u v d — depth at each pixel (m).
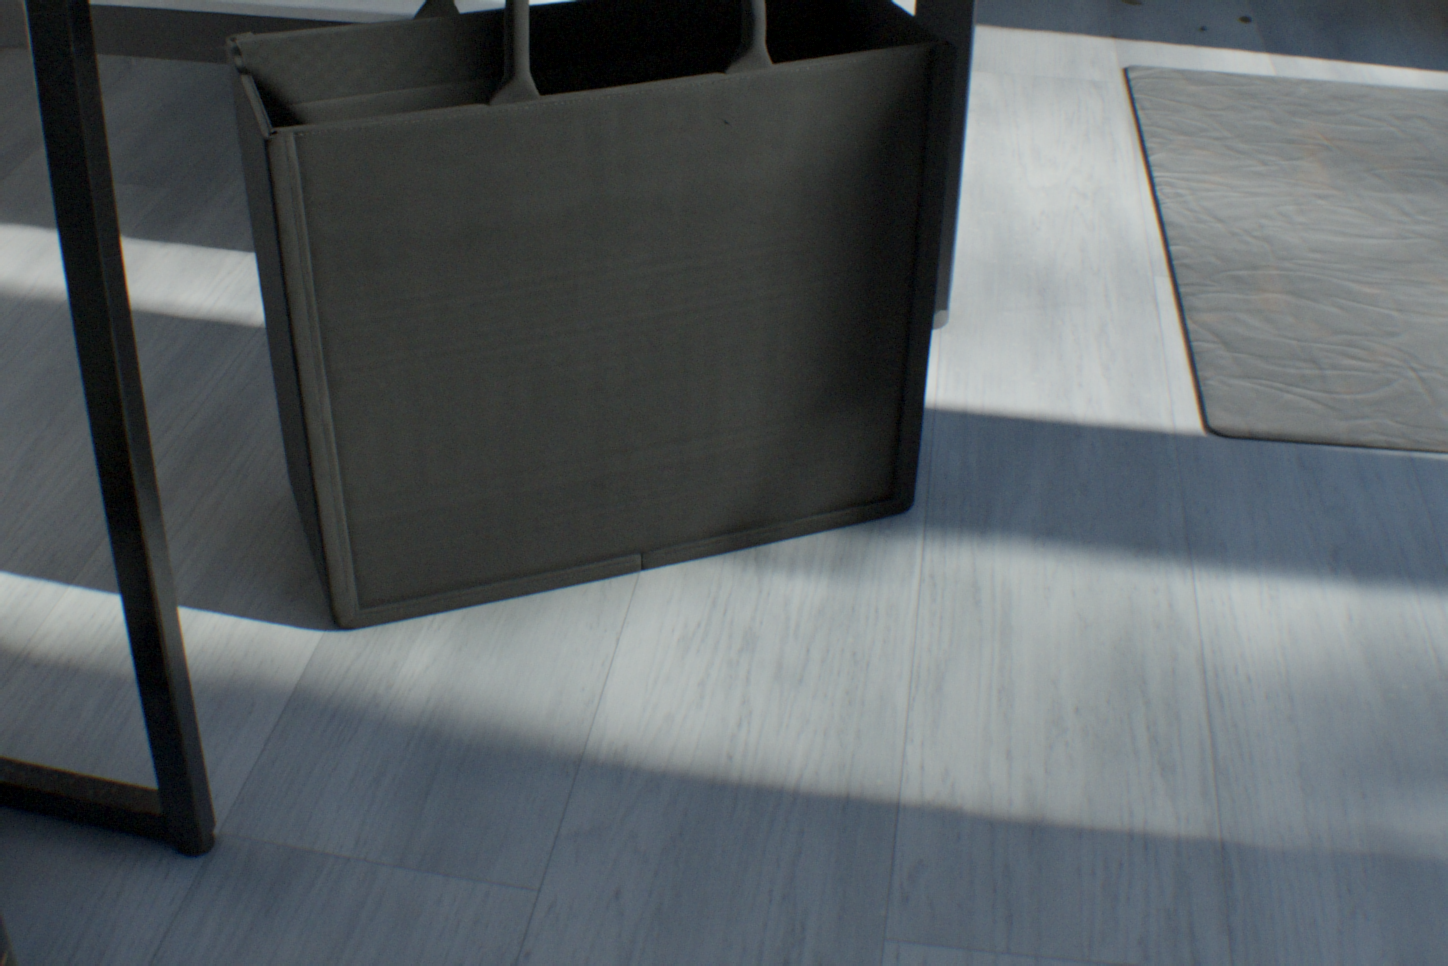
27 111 1.857
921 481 1.234
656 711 1.027
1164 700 1.020
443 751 0.998
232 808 0.955
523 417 1.069
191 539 1.181
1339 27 2.058
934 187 1.087
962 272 1.510
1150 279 1.494
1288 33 2.037
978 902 0.885
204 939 0.868
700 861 0.919
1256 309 1.434
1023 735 0.999
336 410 1.026
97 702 1.032
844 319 1.114
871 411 1.153
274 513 1.208
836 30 1.197
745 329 1.093
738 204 1.052
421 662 1.069
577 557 1.129
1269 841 0.911
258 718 1.022
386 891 0.901
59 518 1.201
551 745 1.002
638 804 0.958
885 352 1.136
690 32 1.164
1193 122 1.786
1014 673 1.048
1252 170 1.680
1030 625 1.089
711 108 1.018
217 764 0.986
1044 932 0.864
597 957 0.860
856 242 1.091
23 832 0.933
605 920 0.882
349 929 0.877
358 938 0.871
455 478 1.073
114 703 1.032
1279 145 1.733
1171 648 1.062
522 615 1.109
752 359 1.104
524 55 0.966
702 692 1.041
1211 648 1.060
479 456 1.071
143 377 1.370
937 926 0.872
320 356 1.003
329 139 0.953
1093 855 0.911
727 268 1.069
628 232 1.036
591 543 1.127
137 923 0.877
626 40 1.152
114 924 0.876
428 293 1.012
